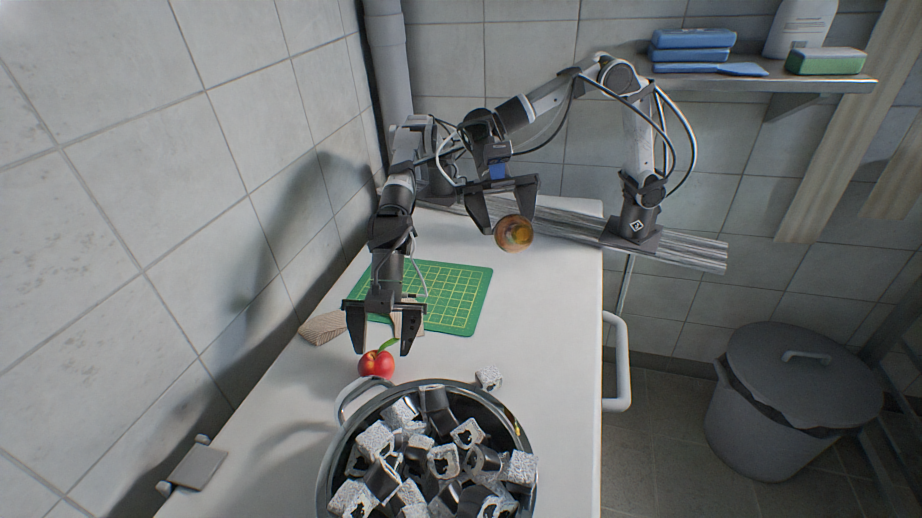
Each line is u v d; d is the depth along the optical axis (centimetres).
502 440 59.4
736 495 134.0
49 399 53.8
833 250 124.3
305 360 78.7
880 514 127.3
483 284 92.8
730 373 126.4
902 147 99.4
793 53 85.1
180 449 74.3
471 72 122.3
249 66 78.8
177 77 65.3
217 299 78.2
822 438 112.0
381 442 51.4
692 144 79.3
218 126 73.8
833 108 103.5
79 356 56.6
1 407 49.2
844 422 107.6
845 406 110.1
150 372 66.9
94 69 54.2
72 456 57.3
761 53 100.2
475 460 52.6
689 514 130.4
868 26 92.8
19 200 48.4
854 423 107.4
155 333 66.9
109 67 55.9
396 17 110.8
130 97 58.9
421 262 100.6
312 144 100.4
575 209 116.6
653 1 100.7
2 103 46.0
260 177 85.1
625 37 106.6
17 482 51.6
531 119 77.4
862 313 133.6
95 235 56.7
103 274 58.3
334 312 87.8
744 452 132.1
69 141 52.6
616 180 129.7
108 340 60.0
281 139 89.8
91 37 53.4
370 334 83.0
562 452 61.7
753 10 96.6
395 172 79.1
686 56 96.2
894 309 122.6
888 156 106.4
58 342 54.0
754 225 126.3
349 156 117.4
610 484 139.0
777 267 132.3
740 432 129.7
